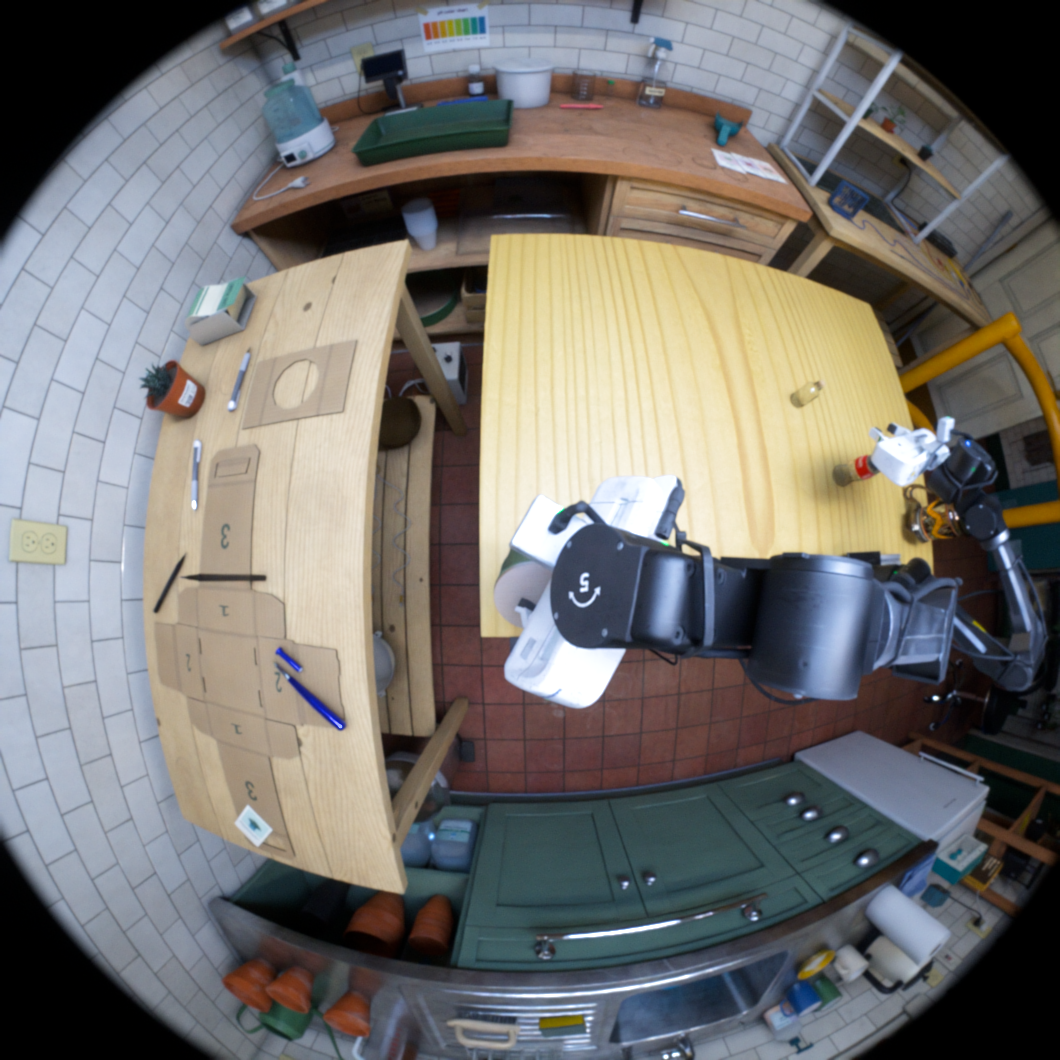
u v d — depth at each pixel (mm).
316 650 427
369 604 457
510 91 484
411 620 1004
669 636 120
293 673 423
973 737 1144
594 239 687
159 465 455
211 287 407
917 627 140
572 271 675
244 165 437
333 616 435
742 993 374
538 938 454
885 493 635
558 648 223
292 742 413
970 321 606
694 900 556
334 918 549
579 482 627
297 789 407
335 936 559
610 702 1275
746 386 651
